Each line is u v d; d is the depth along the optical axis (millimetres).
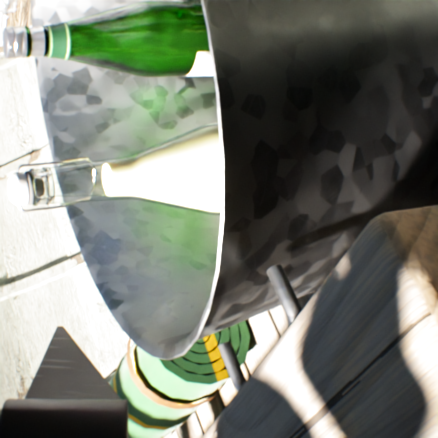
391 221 188
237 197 392
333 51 428
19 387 1497
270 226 415
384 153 459
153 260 651
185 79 794
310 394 227
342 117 431
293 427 240
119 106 763
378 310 191
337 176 436
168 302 594
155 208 706
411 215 192
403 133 466
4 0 866
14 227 1669
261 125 394
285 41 407
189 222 697
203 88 798
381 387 193
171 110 778
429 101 480
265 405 257
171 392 863
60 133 734
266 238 417
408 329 180
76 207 692
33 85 1800
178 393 861
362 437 204
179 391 853
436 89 484
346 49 435
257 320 872
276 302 486
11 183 500
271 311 835
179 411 923
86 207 694
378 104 449
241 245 407
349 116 434
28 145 1755
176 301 594
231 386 960
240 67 386
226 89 379
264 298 461
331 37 429
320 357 220
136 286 619
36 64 752
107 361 1492
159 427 981
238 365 482
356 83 437
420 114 475
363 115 442
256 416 264
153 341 523
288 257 441
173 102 782
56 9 752
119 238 672
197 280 624
